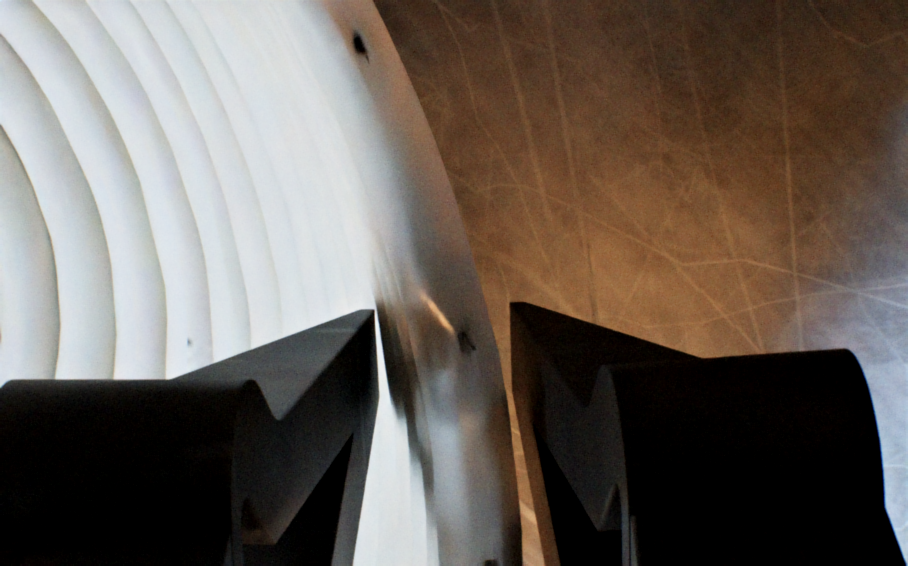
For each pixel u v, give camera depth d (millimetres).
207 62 297
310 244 293
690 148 309
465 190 319
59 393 199
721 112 307
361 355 258
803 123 305
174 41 302
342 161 253
